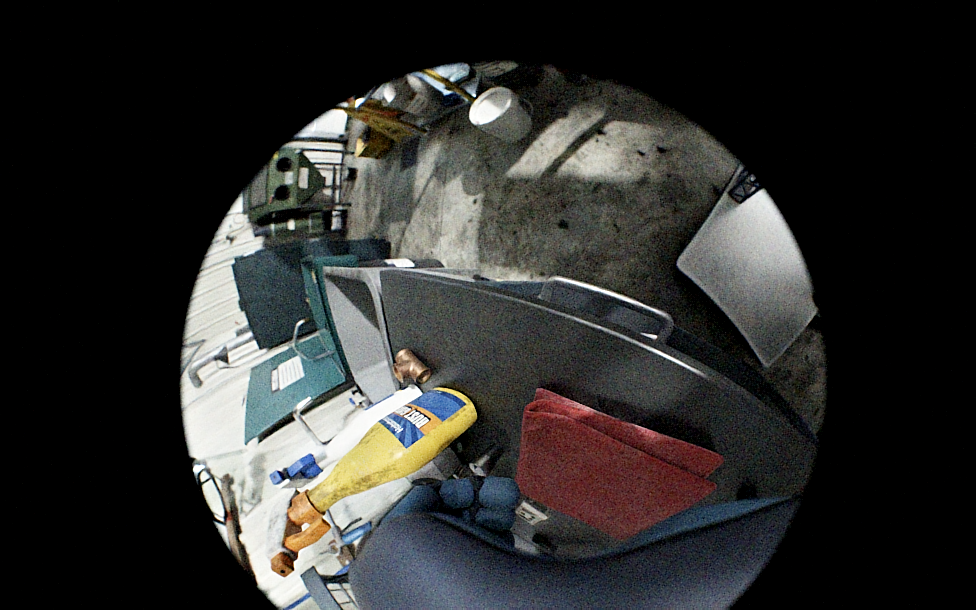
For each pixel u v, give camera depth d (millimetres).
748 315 348
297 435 566
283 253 736
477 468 235
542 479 189
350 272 302
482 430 252
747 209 183
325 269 438
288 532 74
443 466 259
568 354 131
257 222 807
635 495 125
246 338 757
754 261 257
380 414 252
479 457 226
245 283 568
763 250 213
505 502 66
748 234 229
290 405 577
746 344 409
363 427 233
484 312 157
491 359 179
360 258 1316
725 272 351
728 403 75
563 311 122
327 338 1029
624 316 603
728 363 426
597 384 128
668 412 104
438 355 230
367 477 140
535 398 156
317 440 471
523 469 198
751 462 69
